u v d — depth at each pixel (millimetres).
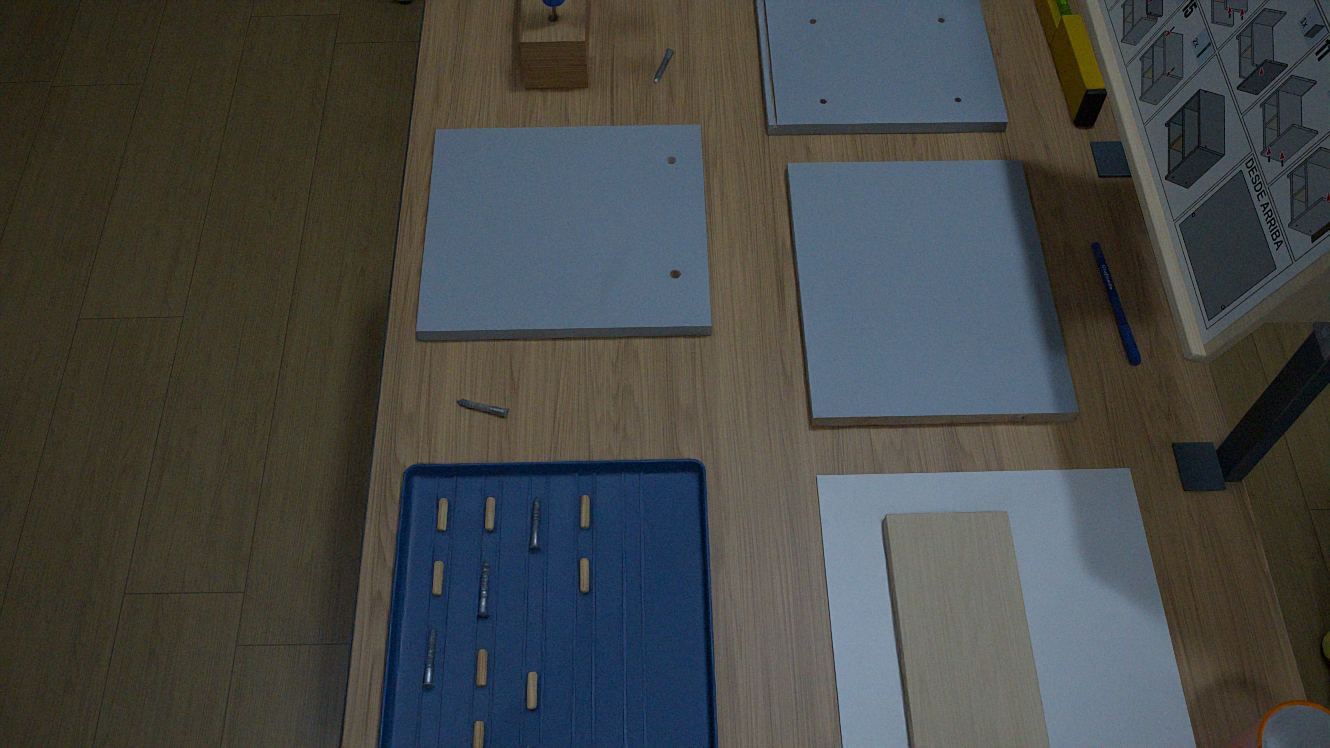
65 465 2012
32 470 2007
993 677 996
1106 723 992
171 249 2246
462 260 1219
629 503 1095
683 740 985
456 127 1333
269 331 2152
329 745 1774
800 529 1085
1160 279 1229
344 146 2377
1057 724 991
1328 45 821
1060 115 1345
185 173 2342
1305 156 826
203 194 2314
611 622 1037
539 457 1122
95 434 2043
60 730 1783
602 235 1236
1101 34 1056
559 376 1168
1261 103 873
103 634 1860
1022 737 970
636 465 1103
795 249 1233
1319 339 937
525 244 1230
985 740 969
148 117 2418
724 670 1018
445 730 988
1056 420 1142
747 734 990
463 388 1160
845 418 1129
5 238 2260
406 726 990
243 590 1899
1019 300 1195
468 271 1212
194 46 2522
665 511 1091
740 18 1423
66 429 2048
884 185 1271
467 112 1345
